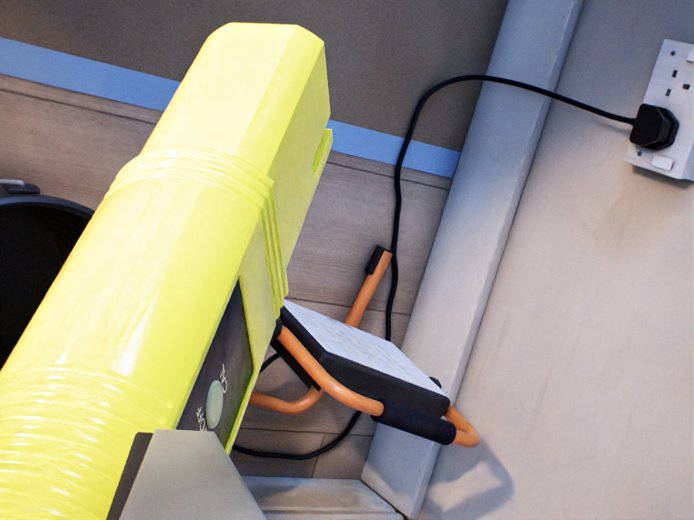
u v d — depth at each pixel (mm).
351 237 1613
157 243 150
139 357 136
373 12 1526
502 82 1569
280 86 184
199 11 1397
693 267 1351
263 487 1613
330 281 1615
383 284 1666
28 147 1335
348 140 1562
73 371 134
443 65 1610
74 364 134
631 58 1469
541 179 1564
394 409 1284
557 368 1494
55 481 121
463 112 1653
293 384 1633
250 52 191
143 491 109
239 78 185
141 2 1355
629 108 1460
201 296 146
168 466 114
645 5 1463
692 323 1341
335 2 1492
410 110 1603
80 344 136
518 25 1614
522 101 1587
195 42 1405
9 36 1286
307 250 1580
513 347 1561
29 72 1309
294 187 186
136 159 169
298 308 1425
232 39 195
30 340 141
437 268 1676
